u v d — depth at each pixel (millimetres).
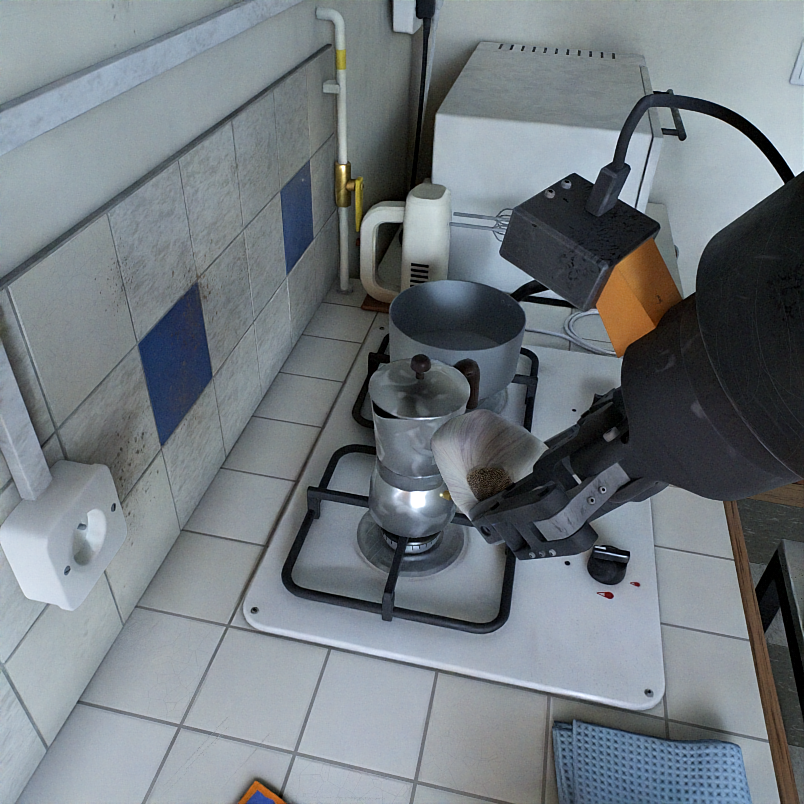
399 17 1263
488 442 351
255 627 670
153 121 598
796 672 692
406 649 653
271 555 733
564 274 260
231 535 764
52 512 486
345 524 769
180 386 705
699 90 1481
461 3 1478
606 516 791
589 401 955
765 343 196
